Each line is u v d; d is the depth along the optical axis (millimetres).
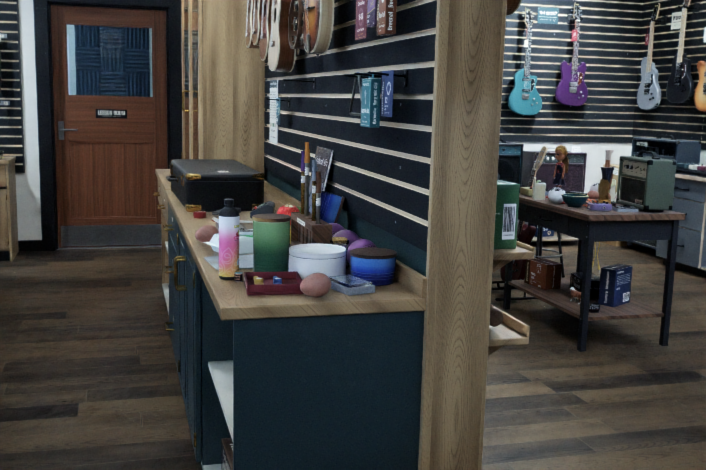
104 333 4623
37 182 6885
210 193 3382
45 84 6754
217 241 2505
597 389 3916
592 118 8164
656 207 4509
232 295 1982
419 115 2037
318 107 3072
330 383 1984
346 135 2699
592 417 3563
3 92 6684
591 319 4506
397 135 2202
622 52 8133
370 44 2469
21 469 2936
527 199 5019
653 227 4516
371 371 2008
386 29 2064
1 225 6442
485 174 1979
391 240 2330
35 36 6675
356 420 2019
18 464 2974
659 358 4423
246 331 1906
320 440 2002
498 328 2235
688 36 7465
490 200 1994
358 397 2010
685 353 4525
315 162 2389
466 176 1967
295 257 2160
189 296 2908
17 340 4452
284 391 1956
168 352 4312
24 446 3126
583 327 4489
